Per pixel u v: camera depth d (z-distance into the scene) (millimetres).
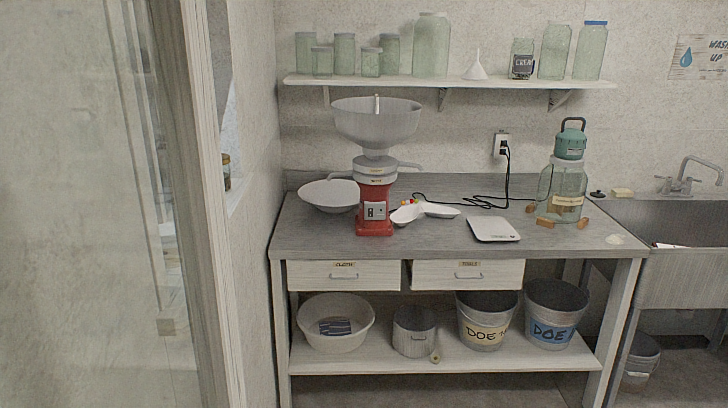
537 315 2097
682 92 2214
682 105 2238
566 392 2339
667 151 2325
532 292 2294
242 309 1417
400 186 2320
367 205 1833
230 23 1247
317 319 2339
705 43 2127
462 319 2135
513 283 1865
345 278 1783
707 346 2682
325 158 2265
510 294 2200
